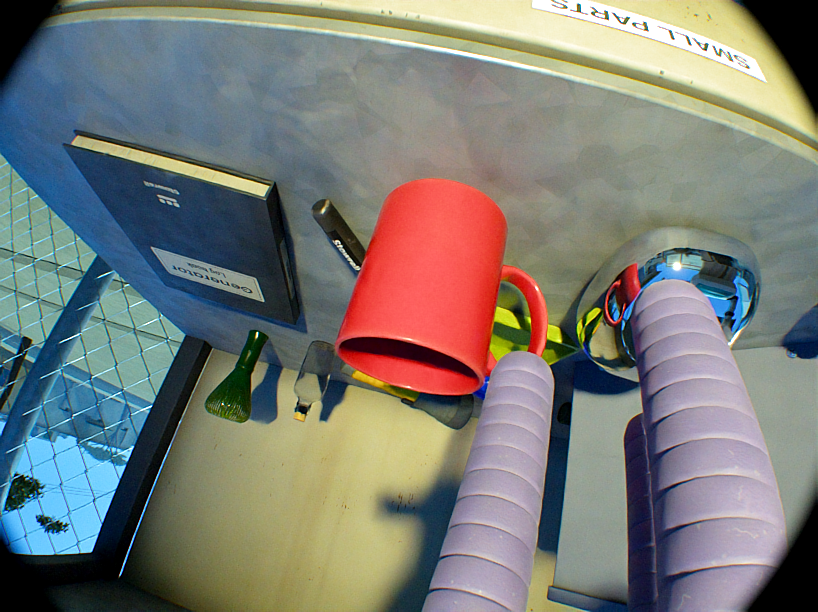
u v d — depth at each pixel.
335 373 0.647
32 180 0.326
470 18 0.158
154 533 0.571
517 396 0.092
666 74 0.150
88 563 0.471
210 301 0.489
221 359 0.700
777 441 0.239
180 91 0.202
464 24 0.157
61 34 0.176
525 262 0.263
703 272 0.177
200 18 0.162
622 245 0.209
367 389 0.686
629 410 0.323
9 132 0.265
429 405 0.510
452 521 0.073
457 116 0.179
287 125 0.209
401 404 0.677
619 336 0.210
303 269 0.351
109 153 0.247
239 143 0.229
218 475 0.616
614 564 0.274
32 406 0.756
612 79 0.150
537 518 0.073
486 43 0.161
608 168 0.182
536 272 0.270
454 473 0.631
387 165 0.217
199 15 0.163
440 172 0.212
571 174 0.191
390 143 0.203
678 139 0.158
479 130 0.183
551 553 0.582
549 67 0.151
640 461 0.092
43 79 0.209
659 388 0.062
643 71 0.152
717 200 0.178
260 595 0.544
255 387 0.681
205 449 0.632
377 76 0.171
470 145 0.192
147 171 0.248
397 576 0.564
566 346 0.323
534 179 0.200
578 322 0.255
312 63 0.172
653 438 0.057
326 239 0.299
